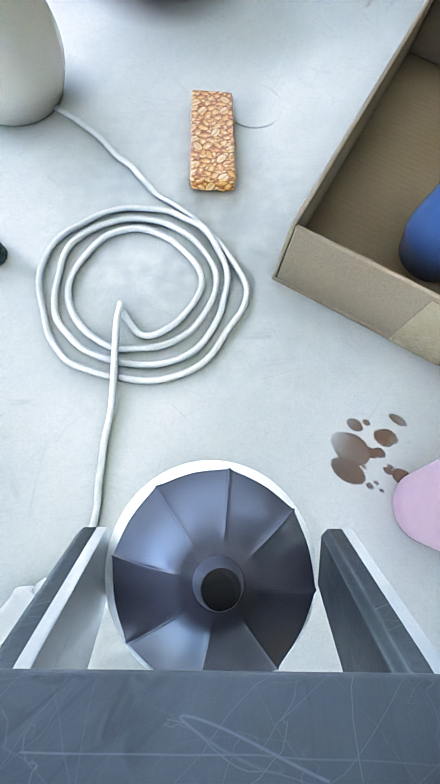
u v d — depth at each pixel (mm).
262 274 372
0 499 302
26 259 365
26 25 340
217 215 389
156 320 352
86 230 370
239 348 348
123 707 52
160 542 103
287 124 430
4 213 378
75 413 324
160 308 356
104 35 457
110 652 276
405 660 71
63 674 56
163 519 107
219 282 362
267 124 428
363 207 394
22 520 298
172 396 333
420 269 355
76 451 315
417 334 331
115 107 425
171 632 97
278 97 441
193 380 338
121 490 308
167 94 434
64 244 371
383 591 90
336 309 359
